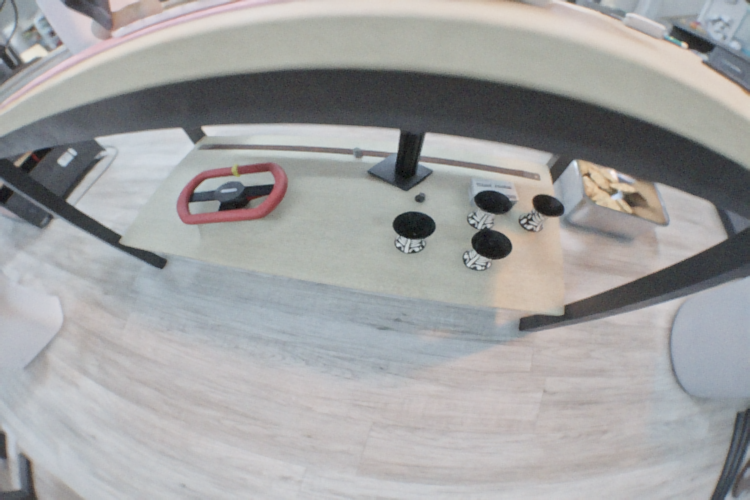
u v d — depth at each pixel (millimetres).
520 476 478
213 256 592
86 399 575
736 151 55
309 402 620
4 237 957
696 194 119
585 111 100
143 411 580
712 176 100
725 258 173
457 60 68
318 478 507
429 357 673
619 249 804
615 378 595
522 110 112
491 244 524
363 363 671
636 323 671
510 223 613
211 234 622
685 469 352
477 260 532
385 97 122
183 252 600
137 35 90
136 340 695
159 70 79
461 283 546
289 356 682
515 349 669
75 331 698
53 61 241
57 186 940
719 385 385
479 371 647
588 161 131
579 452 492
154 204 684
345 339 703
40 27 1482
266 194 619
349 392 633
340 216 633
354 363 671
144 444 522
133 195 1003
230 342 700
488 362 657
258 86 122
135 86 87
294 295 767
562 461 486
